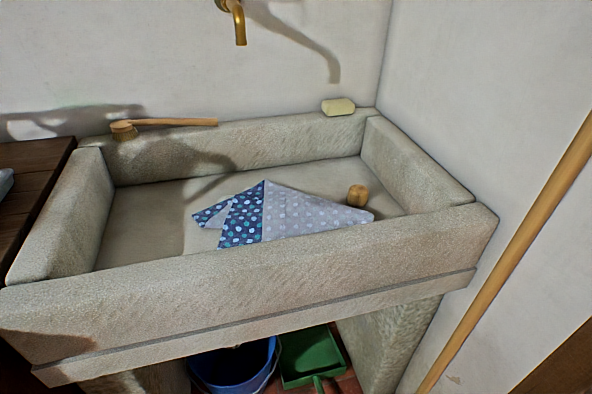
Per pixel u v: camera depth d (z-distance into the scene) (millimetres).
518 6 484
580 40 410
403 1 754
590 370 460
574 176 357
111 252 673
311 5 753
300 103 898
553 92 453
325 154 945
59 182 636
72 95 741
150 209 783
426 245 551
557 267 485
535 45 468
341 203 804
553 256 489
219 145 840
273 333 593
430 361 874
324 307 582
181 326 513
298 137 885
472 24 572
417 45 730
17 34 649
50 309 423
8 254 492
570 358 487
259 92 850
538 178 494
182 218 758
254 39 767
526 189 517
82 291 440
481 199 614
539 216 397
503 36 516
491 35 537
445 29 637
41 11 637
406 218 561
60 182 636
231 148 854
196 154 840
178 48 738
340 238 523
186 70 772
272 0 726
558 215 472
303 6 750
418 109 763
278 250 502
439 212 574
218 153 854
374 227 543
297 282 520
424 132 755
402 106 826
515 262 448
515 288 566
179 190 843
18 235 523
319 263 505
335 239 522
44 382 510
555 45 441
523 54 488
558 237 477
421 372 926
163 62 748
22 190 613
